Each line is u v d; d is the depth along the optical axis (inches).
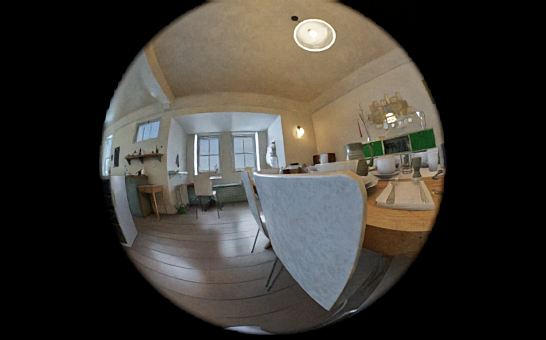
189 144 109.36
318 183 3.28
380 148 41.83
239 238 42.83
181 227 42.81
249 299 10.61
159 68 23.39
